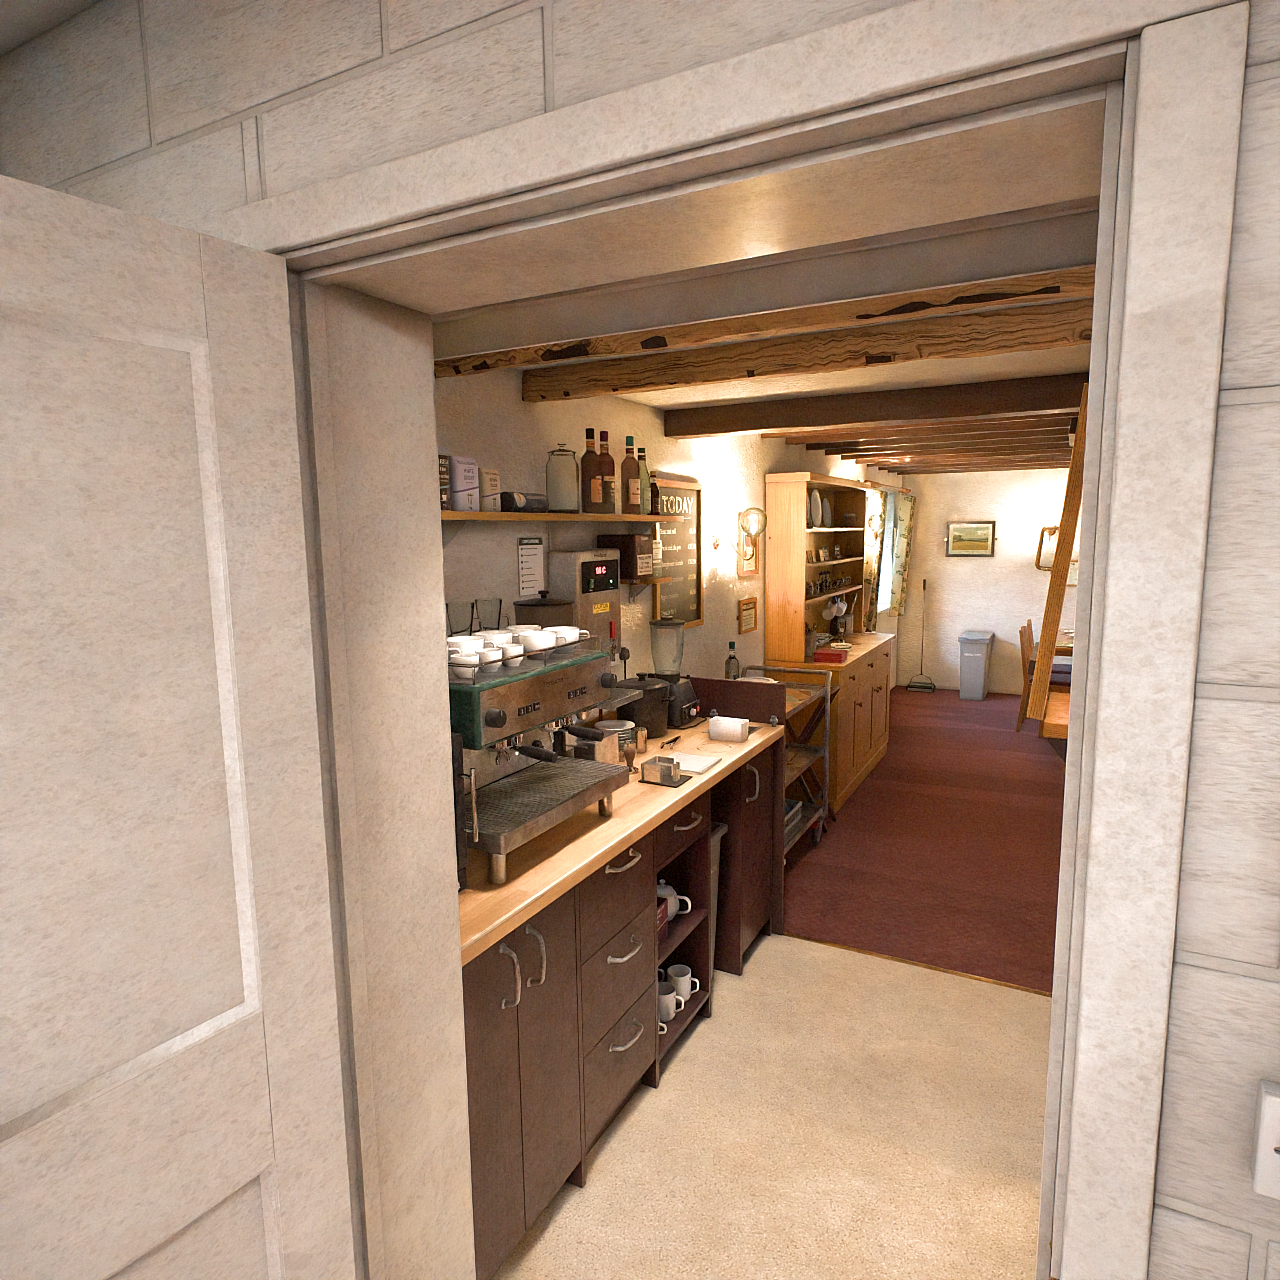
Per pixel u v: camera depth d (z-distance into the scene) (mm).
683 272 1371
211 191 1097
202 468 970
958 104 682
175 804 972
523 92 853
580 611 2769
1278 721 615
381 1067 1314
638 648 3426
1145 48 591
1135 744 649
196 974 1006
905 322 2056
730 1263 1865
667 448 3573
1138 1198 690
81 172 1228
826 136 735
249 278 992
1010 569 7975
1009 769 5612
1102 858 670
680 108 760
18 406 817
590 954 2056
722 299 1353
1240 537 612
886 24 669
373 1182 1295
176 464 947
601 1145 2228
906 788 5232
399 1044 1348
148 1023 962
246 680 1022
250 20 1023
